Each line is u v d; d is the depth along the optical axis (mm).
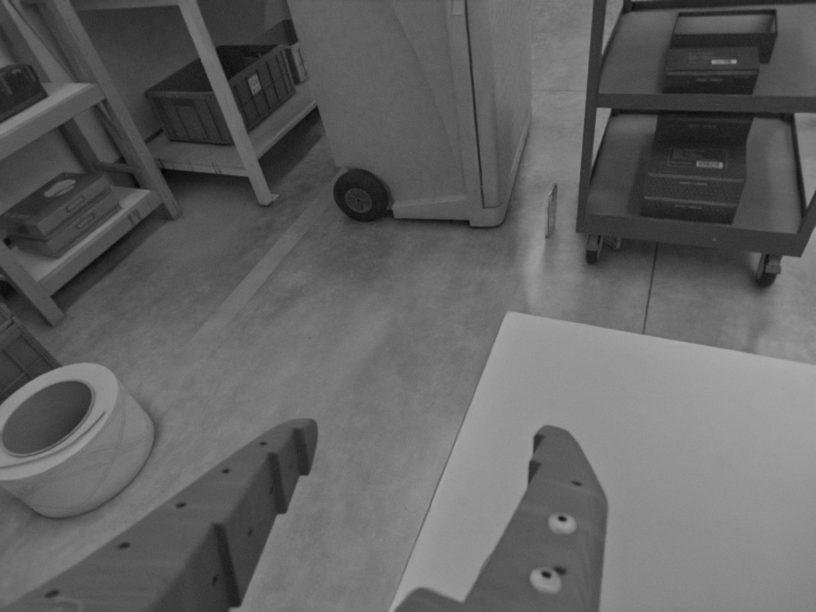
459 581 326
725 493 339
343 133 1748
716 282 1476
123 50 2247
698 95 1165
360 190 1842
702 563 313
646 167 1628
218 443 1348
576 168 1991
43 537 1235
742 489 339
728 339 1334
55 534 1236
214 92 1835
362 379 1424
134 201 2050
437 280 1662
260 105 2277
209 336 1640
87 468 1198
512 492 361
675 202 1400
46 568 1180
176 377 1536
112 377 1311
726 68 1155
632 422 384
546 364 433
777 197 1432
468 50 1424
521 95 1976
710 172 1323
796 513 324
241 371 1514
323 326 1594
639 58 1403
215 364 1550
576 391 410
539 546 73
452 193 1791
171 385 1518
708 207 1375
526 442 386
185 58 2536
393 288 1668
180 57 2510
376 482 1204
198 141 2226
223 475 93
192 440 1367
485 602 64
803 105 1102
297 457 111
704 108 1179
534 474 90
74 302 1877
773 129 1668
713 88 1189
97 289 1912
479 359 1411
